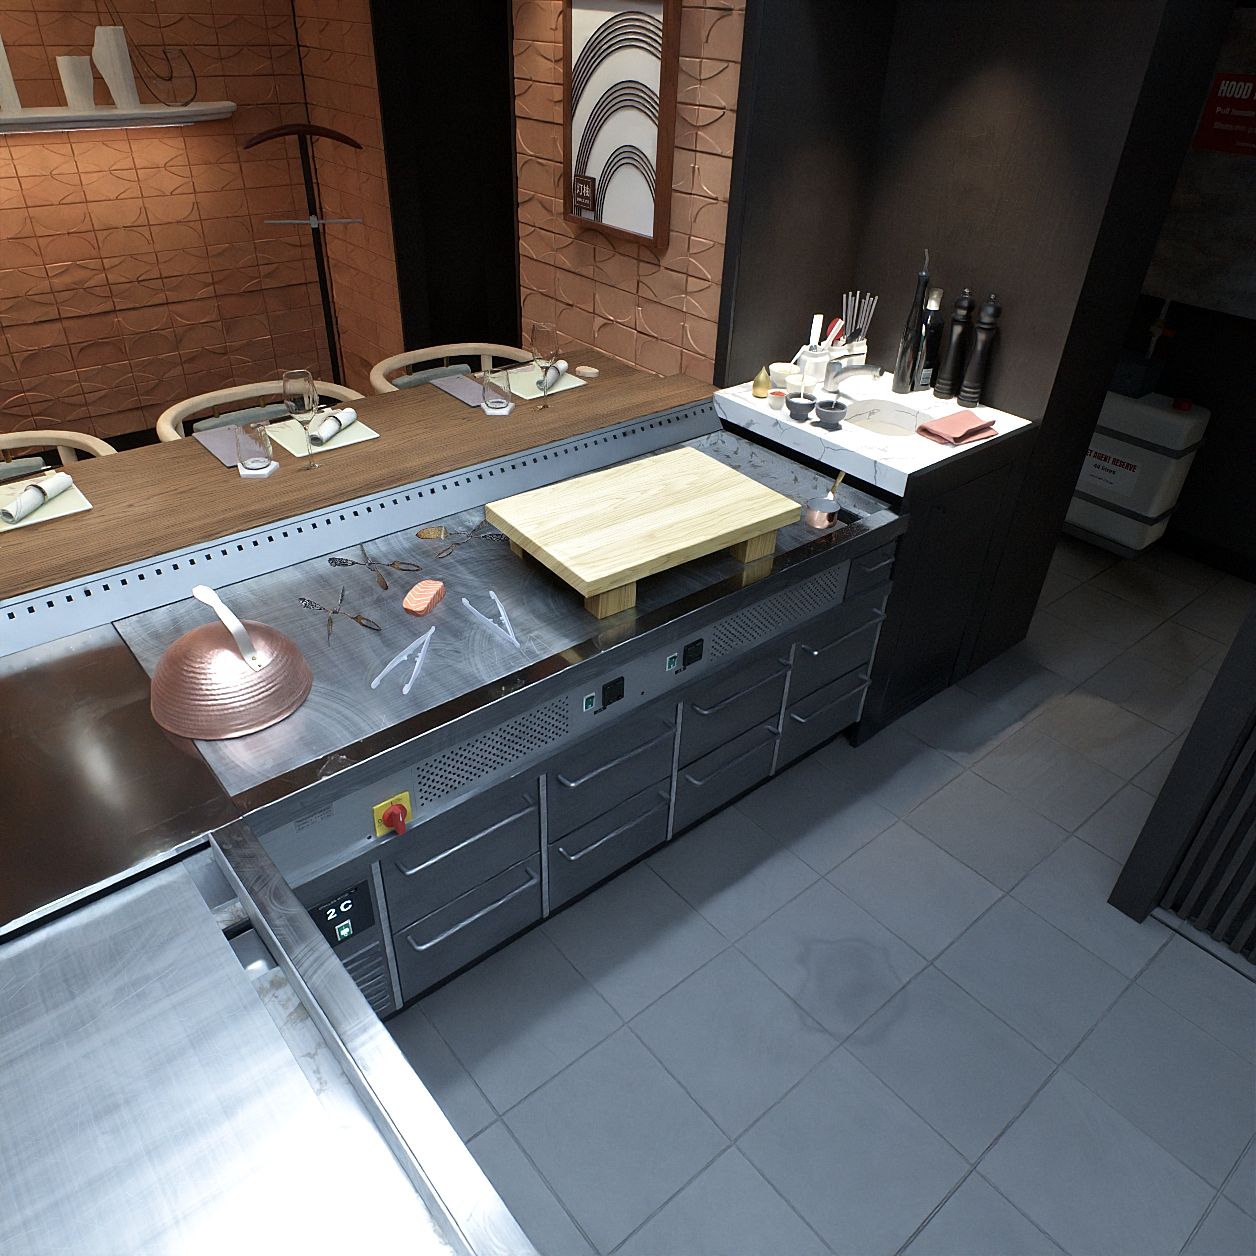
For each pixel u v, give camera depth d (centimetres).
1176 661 297.8
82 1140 96.2
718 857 223.5
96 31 318.8
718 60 222.1
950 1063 182.1
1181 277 303.0
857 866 222.7
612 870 203.8
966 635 272.5
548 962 197.8
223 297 398.6
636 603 179.8
